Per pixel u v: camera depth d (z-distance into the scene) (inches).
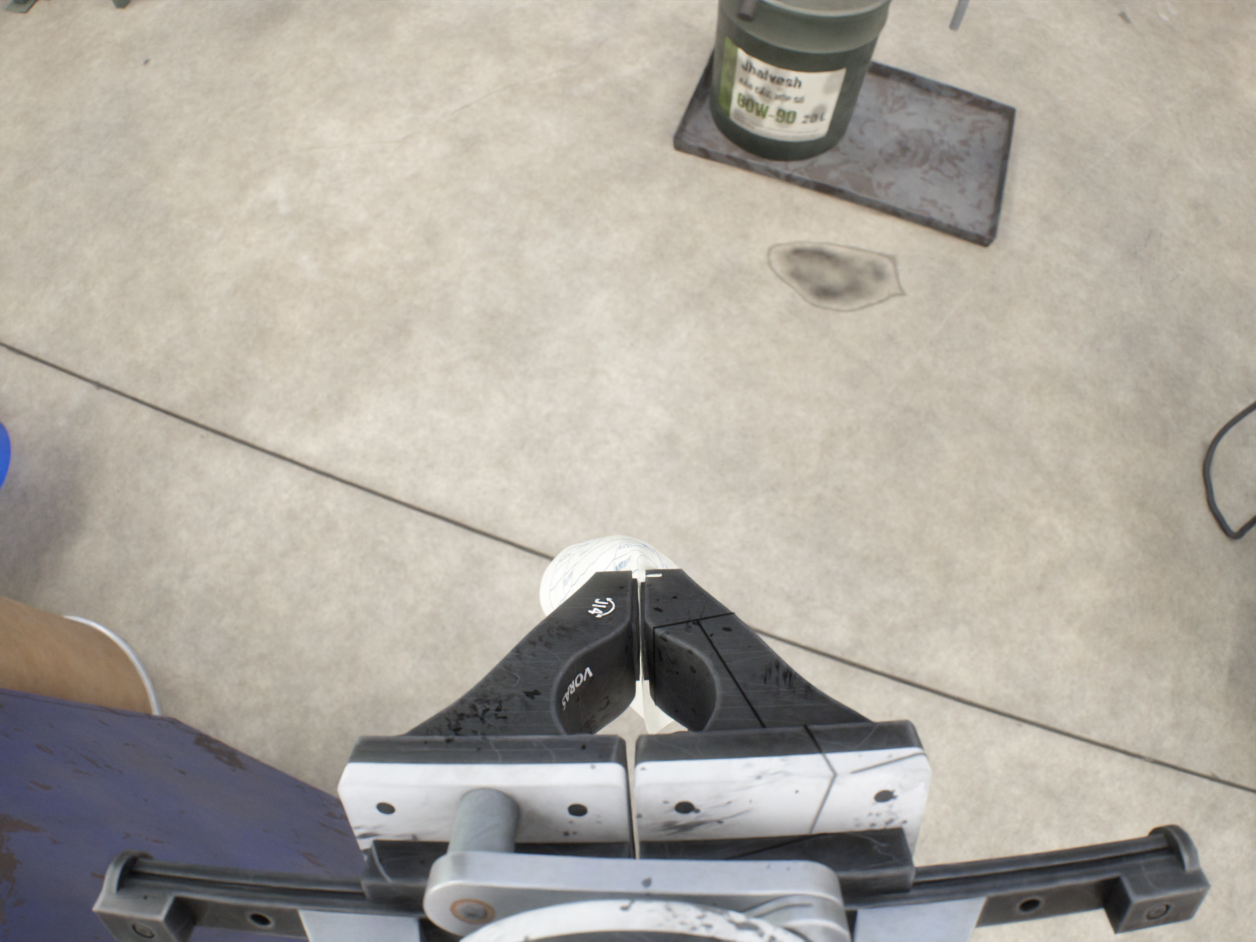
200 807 25.50
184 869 4.73
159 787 25.43
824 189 57.23
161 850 19.35
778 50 49.04
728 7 49.40
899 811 4.50
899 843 4.46
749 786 4.41
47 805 18.07
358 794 4.54
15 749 21.01
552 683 5.84
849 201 57.47
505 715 5.53
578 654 6.15
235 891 4.59
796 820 4.54
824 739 4.61
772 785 4.41
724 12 50.28
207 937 15.31
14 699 26.53
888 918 4.26
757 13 47.35
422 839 4.71
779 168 58.54
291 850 25.50
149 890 4.56
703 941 3.38
